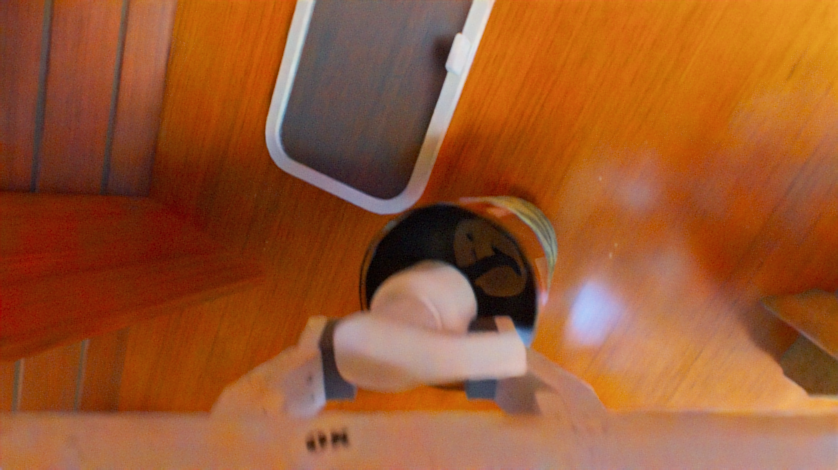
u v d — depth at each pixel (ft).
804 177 0.739
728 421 0.231
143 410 1.548
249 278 1.186
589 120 0.864
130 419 0.227
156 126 1.371
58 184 1.197
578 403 0.274
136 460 0.199
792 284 0.761
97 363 1.494
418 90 1.003
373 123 1.044
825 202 0.731
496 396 0.356
